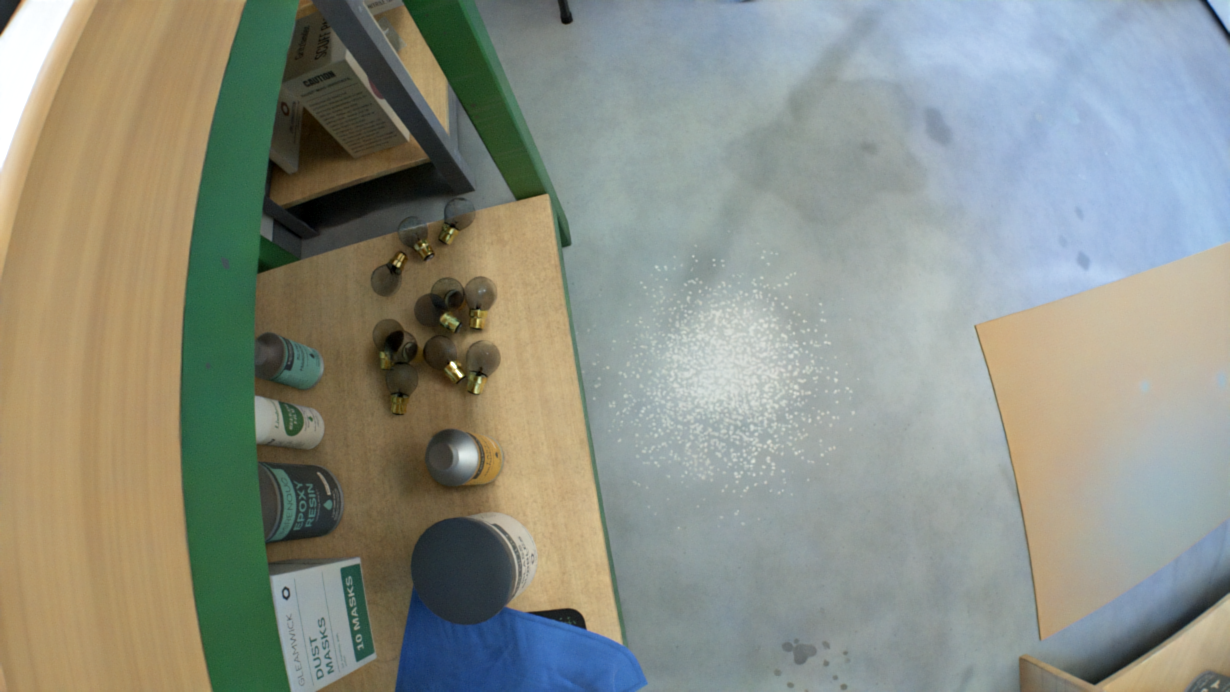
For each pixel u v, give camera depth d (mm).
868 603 754
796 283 899
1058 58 956
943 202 903
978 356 827
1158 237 821
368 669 628
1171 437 717
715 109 1002
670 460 853
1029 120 924
